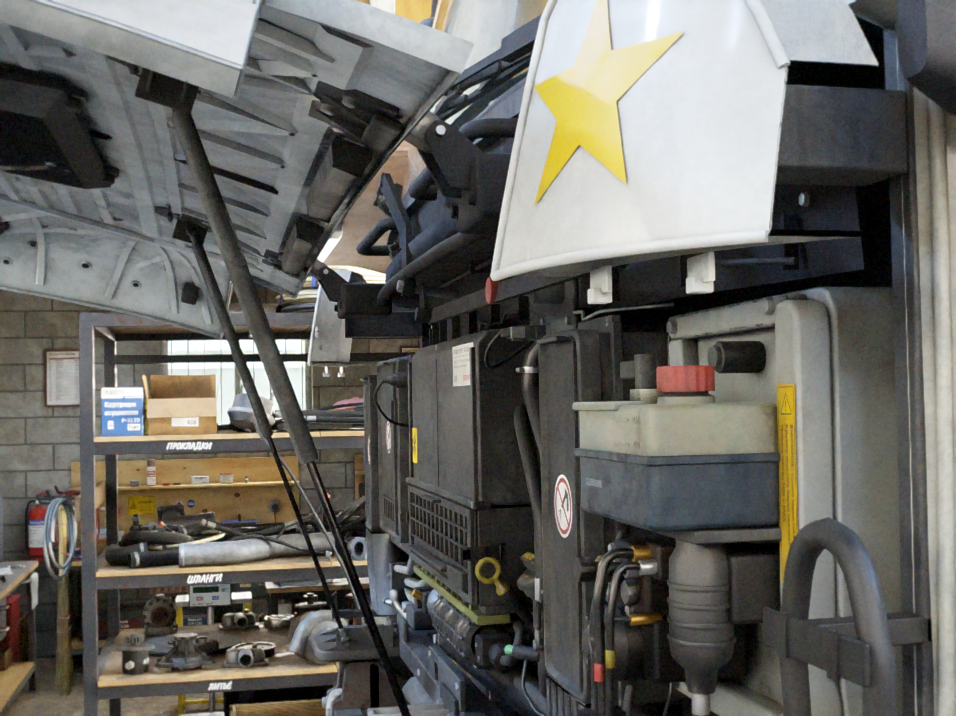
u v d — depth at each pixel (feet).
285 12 2.885
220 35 2.025
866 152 2.734
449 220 5.278
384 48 3.049
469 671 6.618
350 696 7.707
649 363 3.673
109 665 15.409
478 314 6.321
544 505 4.635
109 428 14.708
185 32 2.000
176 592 27.431
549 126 2.752
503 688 5.897
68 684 15.837
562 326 4.708
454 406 5.972
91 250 8.963
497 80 4.721
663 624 3.580
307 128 4.333
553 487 4.563
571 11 2.755
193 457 29.931
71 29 1.960
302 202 5.982
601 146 2.562
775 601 3.317
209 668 15.164
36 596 24.619
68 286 9.248
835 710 3.151
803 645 2.635
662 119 2.453
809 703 2.778
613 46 2.588
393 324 9.251
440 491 6.233
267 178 5.677
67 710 23.882
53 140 5.442
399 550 9.106
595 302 2.632
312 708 17.998
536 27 3.913
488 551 5.480
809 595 2.762
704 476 3.228
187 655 15.009
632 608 3.695
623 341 4.203
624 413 3.384
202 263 7.408
